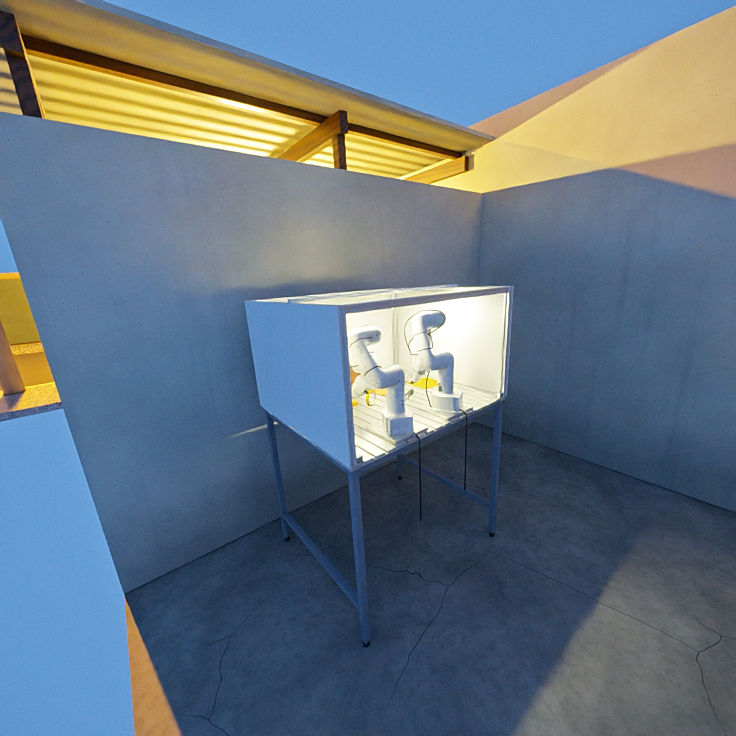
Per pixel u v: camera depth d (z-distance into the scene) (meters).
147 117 2.117
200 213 1.702
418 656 1.438
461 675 1.361
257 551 2.053
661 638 1.452
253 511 2.193
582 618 1.553
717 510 2.166
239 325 1.921
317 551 1.740
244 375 1.992
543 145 2.548
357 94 2.000
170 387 1.762
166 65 1.636
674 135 1.994
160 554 1.885
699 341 2.096
